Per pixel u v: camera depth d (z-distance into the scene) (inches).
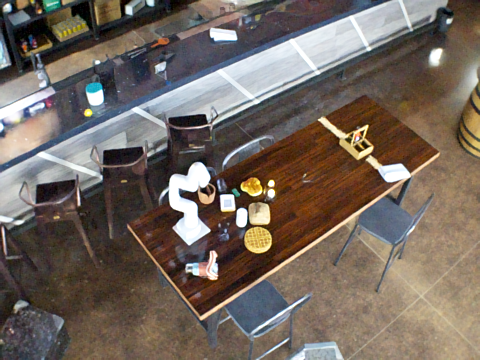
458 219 189.52
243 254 134.84
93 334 154.70
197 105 199.10
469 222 188.73
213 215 142.60
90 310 160.06
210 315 135.47
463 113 208.33
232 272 131.21
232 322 160.05
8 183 161.90
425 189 198.70
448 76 248.23
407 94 236.46
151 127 190.55
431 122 224.58
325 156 158.66
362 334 158.41
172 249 134.92
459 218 189.85
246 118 220.34
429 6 264.06
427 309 164.43
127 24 265.05
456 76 248.79
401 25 258.06
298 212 144.38
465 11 294.96
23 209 173.95
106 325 157.04
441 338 157.41
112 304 161.98
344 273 173.04
